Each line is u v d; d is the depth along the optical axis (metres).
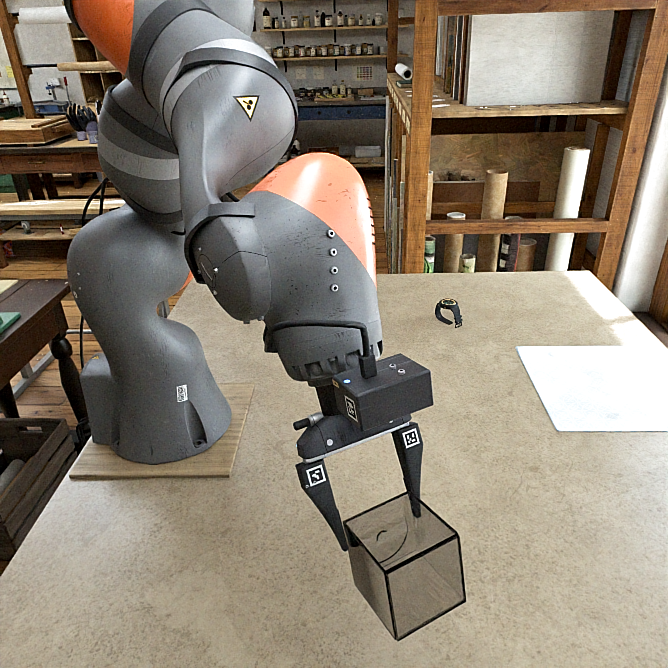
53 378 2.761
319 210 0.452
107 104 0.713
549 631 0.713
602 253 2.121
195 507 0.919
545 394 1.170
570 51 1.997
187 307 1.603
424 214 2.080
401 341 1.391
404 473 0.542
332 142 6.502
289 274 0.449
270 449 1.043
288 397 1.191
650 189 1.980
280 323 0.438
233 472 0.991
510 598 0.756
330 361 0.476
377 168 6.624
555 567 0.797
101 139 0.743
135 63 0.560
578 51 1.996
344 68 6.111
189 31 0.534
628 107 1.906
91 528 0.886
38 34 6.092
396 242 2.906
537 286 1.662
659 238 2.065
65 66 4.324
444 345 1.368
